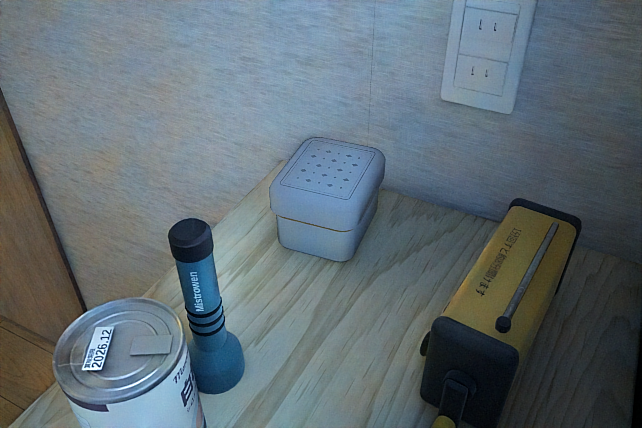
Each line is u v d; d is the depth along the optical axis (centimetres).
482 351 36.6
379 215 61.0
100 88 80.2
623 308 50.6
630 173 51.8
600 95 49.2
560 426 41.8
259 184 65.6
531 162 55.7
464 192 61.4
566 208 56.8
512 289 40.5
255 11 60.9
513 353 36.1
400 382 44.8
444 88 54.9
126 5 69.1
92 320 36.2
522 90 52.1
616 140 50.7
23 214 118.9
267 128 69.6
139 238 98.0
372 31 55.8
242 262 55.5
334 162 55.7
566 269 49.3
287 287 52.9
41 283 134.9
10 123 95.3
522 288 39.7
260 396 43.9
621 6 44.7
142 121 80.0
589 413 42.6
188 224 36.8
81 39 76.3
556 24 47.6
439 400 41.7
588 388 44.3
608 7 45.1
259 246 57.3
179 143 78.9
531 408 42.9
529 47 49.7
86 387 32.4
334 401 43.5
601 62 47.7
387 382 44.8
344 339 48.1
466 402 40.1
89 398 31.4
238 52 65.1
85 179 95.5
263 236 58.5
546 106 51.9
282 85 64.8
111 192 94.0
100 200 97.0
